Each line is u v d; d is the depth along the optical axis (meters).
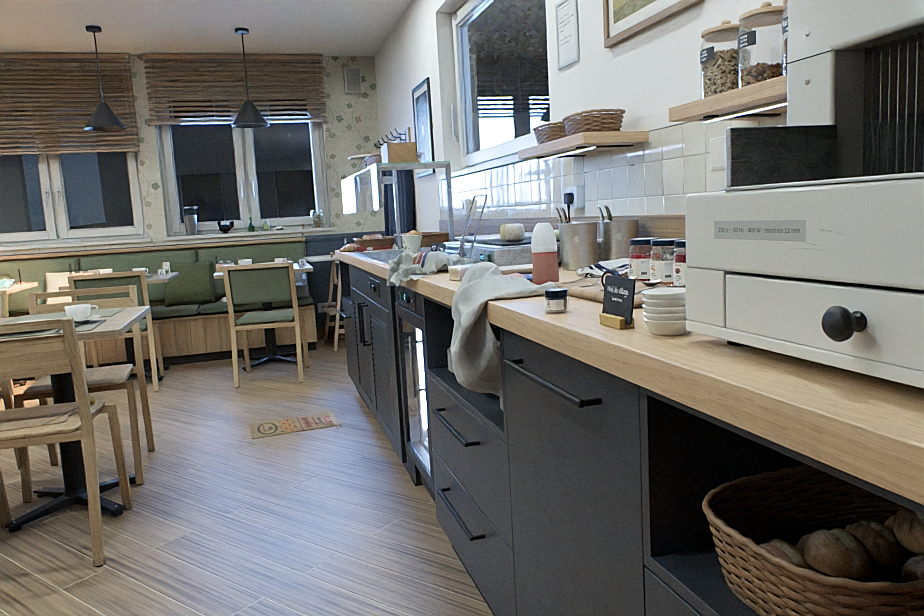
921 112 0.799
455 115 4.337
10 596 2.147
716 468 0.968
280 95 6.208
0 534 2.602
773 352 0.843
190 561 2.306
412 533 2.416
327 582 2.122
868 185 0.637
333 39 5.632
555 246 1.635
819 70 0.881
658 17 1.959
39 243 5.823
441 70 4.283
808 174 0.856
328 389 4.543
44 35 5.054
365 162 3.427
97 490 2.314
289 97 6.075
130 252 5.889
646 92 2.089
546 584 1.350
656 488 0.944
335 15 4.974
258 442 3.522
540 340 1.208
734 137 0.822
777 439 0.658
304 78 6.079
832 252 0.683
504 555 1.594
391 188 5.521
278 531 2.492
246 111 5.189
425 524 2.481
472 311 1.477
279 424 3.798
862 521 0.923
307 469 3.099
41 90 5.553
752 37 1.401
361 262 3.257
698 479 0.962
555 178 2.758
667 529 0.956
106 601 2.085
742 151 0.827
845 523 0.991
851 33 0.830
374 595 2.033
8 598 2.135
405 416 2.698
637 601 1.000
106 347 5.459
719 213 0.845
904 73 0.816
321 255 6.362
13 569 2.321
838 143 0.876
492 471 1.625
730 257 0.832
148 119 5.849
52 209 5.804
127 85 5.710
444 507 2.142
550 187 2.815
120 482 2.722
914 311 0.604
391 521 2.521
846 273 0.669
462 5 4.084
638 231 2.113
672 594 0.907
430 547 2.307
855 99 0.876
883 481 0.547
